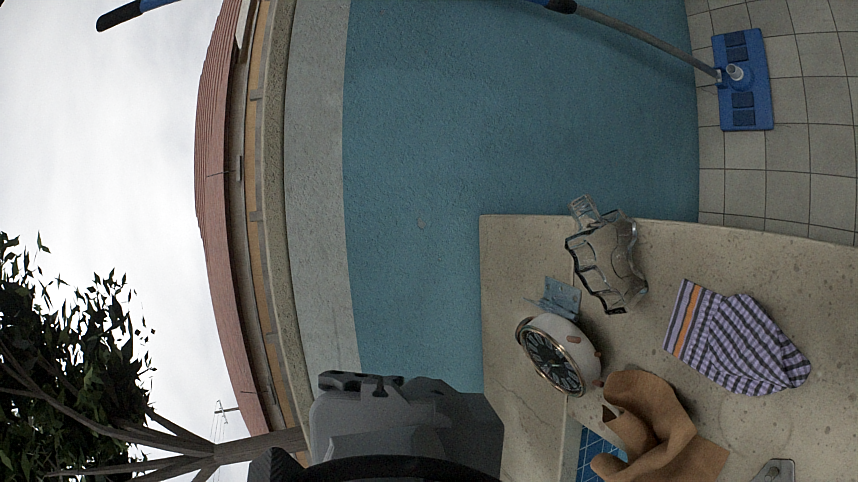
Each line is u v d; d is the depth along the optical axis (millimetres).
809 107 649
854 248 176
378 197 574
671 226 326
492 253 647
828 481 196
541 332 411
